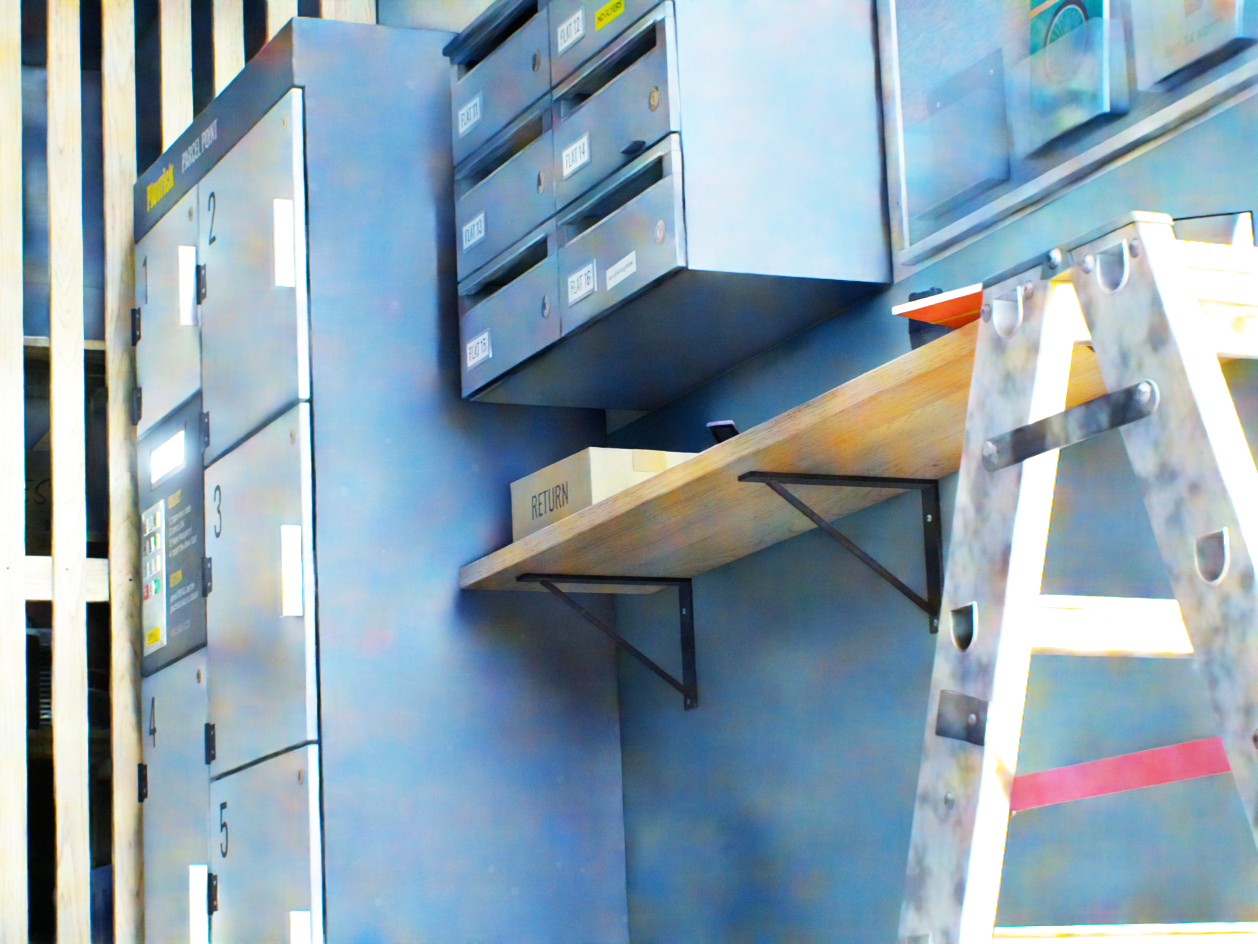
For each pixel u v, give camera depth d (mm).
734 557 4081
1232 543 2134
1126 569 3260
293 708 4265
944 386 3150
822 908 3849
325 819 4190
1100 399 2271
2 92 5181
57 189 5188
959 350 3027
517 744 4321
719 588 4147
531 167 4049
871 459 3494
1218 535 2158
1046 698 3394
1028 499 2368
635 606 4392
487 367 4165
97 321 7056
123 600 5102
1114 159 3310
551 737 4343
